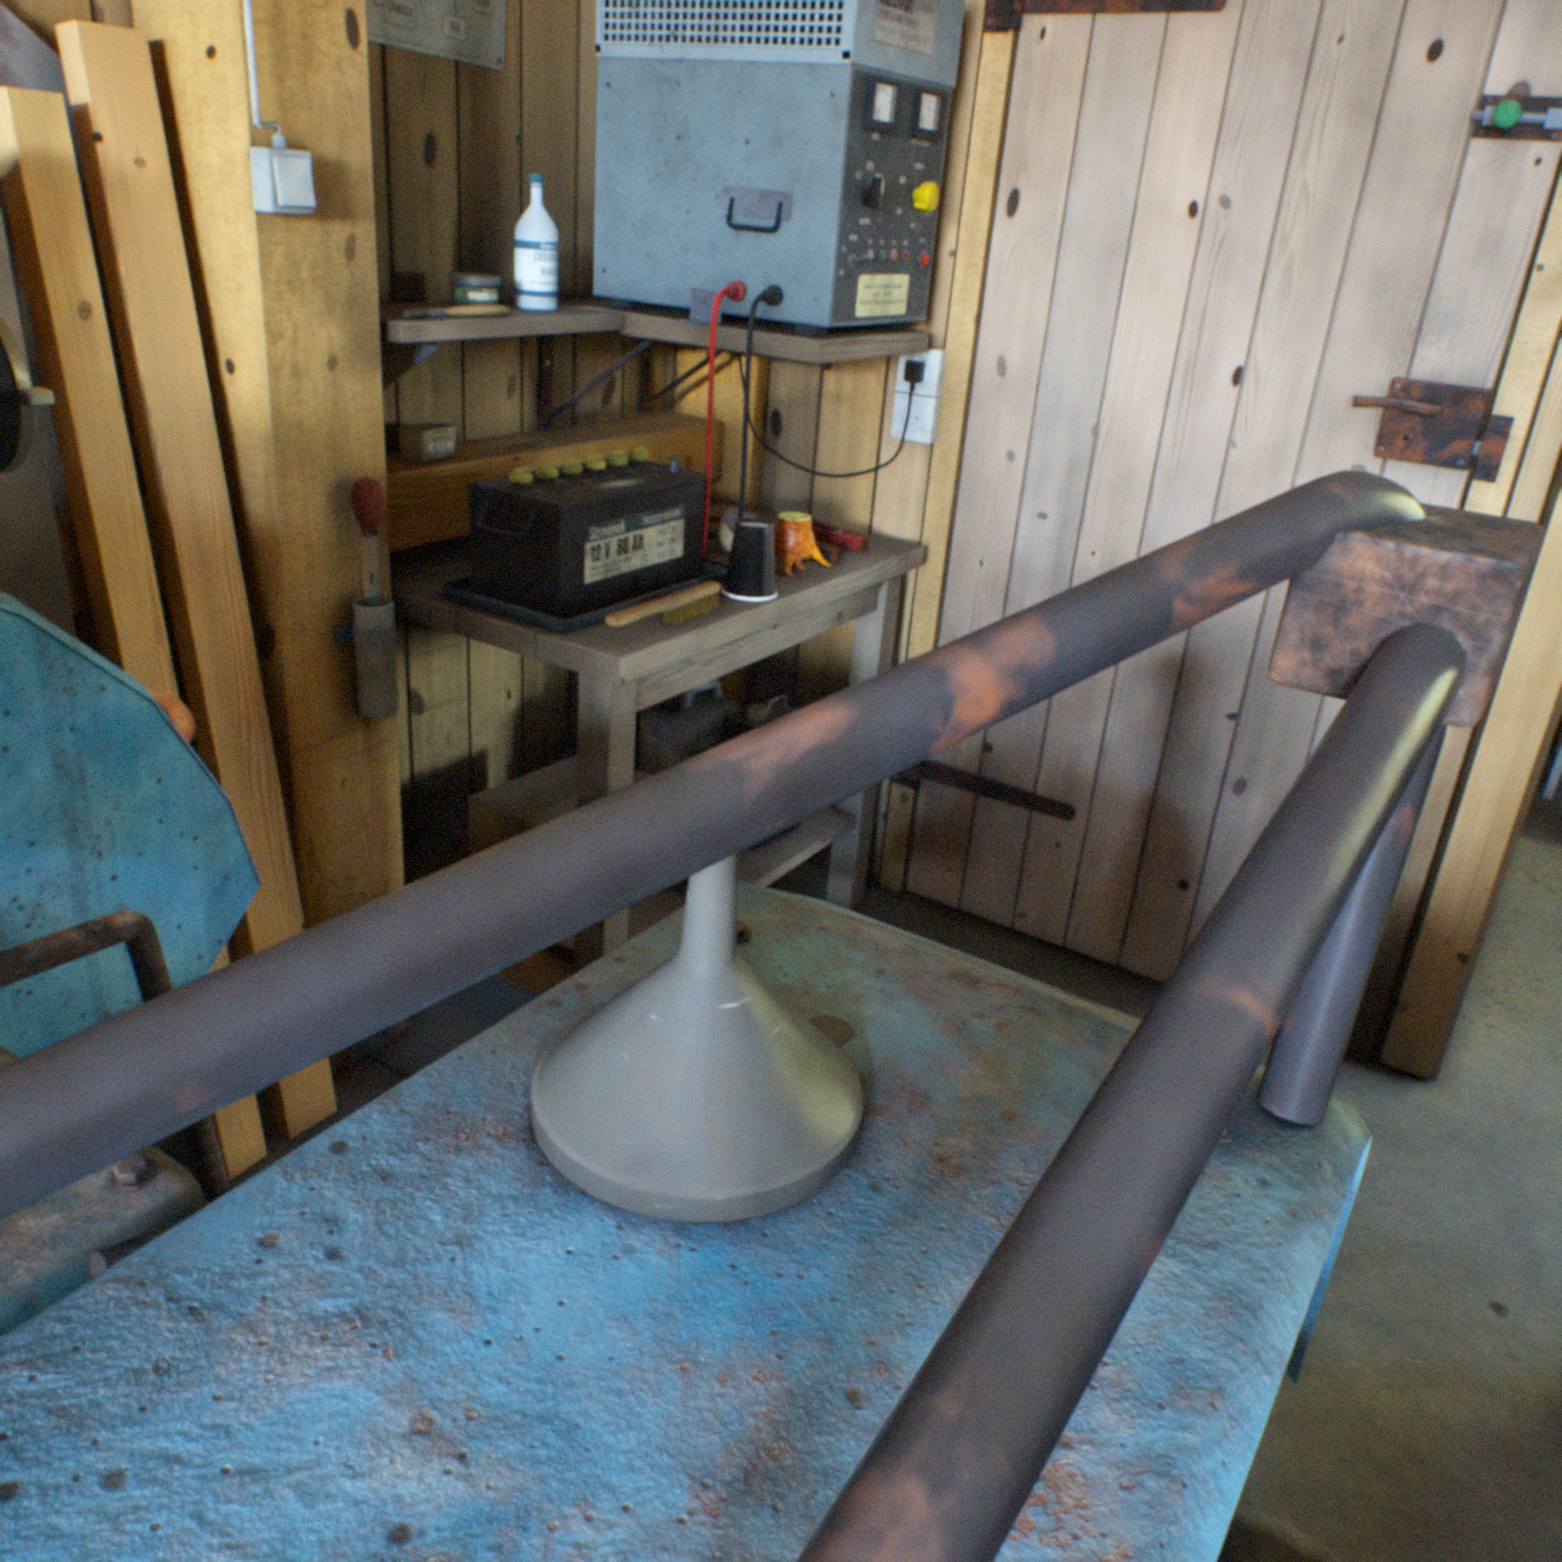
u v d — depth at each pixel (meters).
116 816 1.153
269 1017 0.225
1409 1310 1.870
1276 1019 0.261
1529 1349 1.820
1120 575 0.330
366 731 2.011
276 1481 0.306
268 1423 0.320
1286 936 0.269
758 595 2.098
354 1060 2.188
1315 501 0.360
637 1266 0.375
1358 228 2.027
